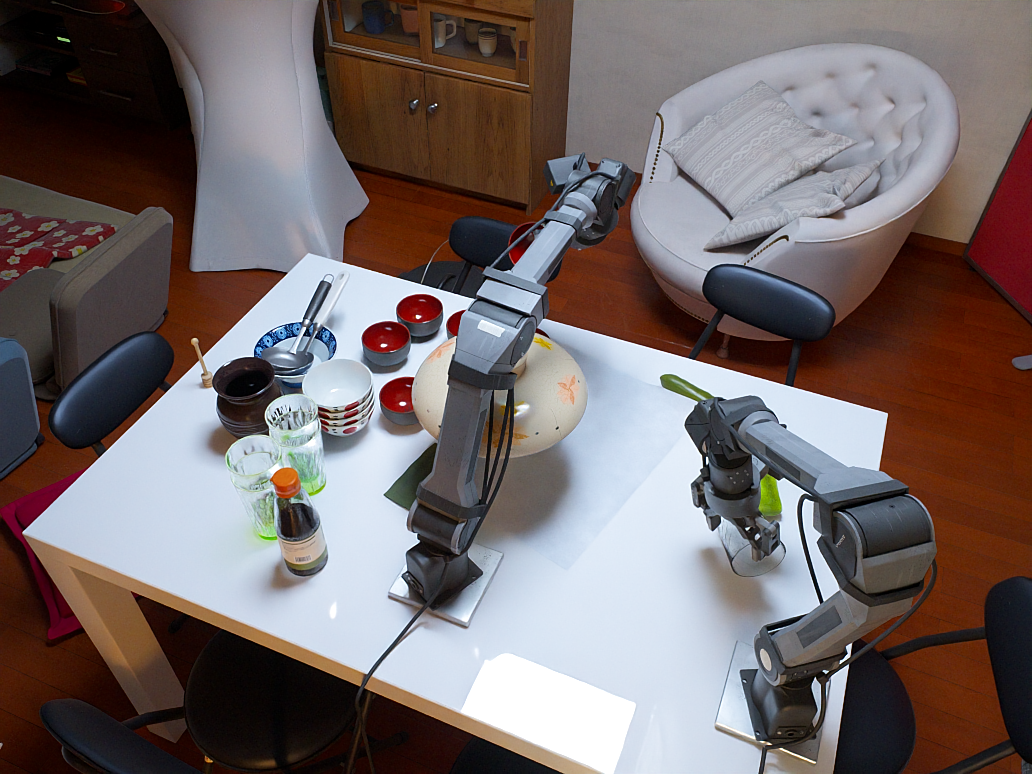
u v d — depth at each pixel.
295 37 2.535
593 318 2.824
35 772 1.784
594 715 1.154
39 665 1.947
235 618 1.250
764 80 2.677
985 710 1.902
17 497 2.277
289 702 1.421
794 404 1.572
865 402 2.565
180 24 2.376
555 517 1.383
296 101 2.660
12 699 1.892
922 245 3.119
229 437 1.497
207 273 2.965
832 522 0.853
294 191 2.787
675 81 3.086
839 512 0.845
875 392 2.596
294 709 1.414
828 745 1.132
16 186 3.306
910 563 0.838
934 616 2.062
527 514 1.386
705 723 1.149
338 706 1.426
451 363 1.107
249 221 2.852
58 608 1.995
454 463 1.146
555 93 3.118
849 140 2.461
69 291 2.166
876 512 0.840
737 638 1.237
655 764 1.110
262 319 1.721
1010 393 2.600
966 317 2.850
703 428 1.165
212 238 2.903
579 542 1.349
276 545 1.339
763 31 2.864
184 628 2.013
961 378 2.644
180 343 2.710
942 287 2.962
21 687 1.911
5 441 2.206
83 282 2.186
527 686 1.181
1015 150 2.751
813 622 0.967
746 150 2.517
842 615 0.905
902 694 1.458
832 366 2.675
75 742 1.139
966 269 3.035
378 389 1.585
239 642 1.498
